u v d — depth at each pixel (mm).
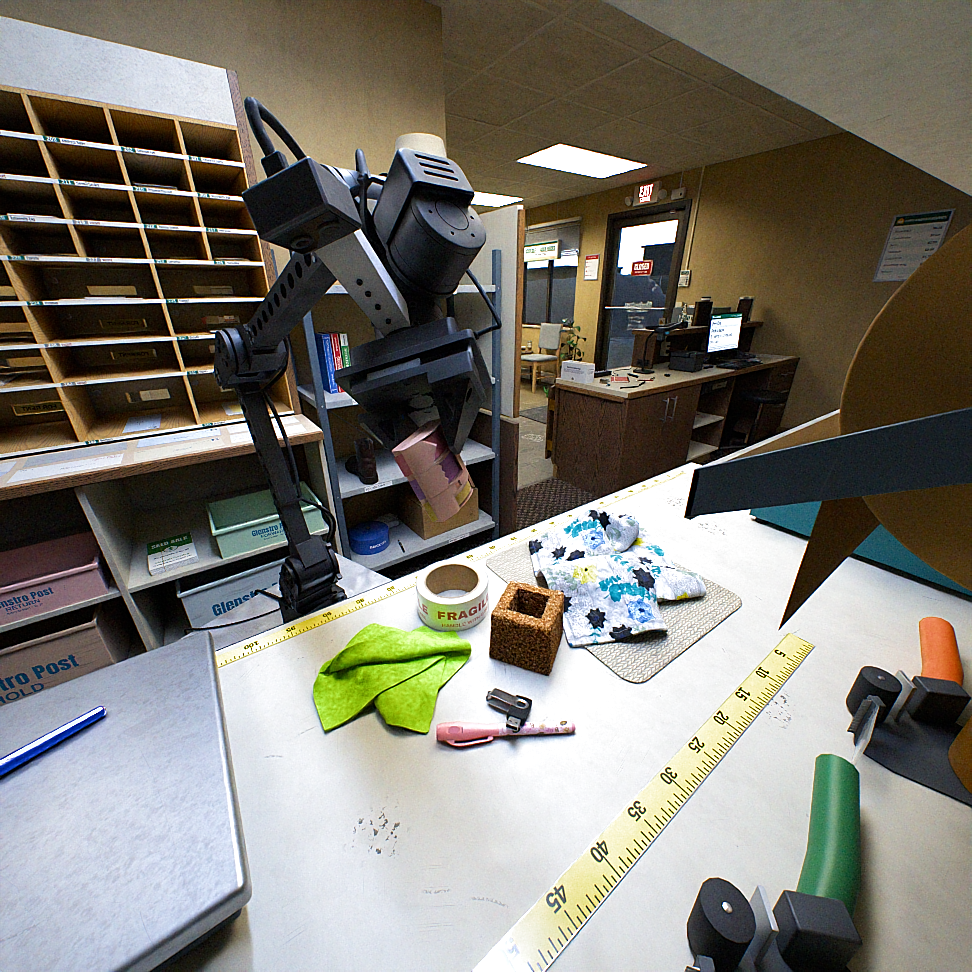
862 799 381
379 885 329
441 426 302
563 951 295
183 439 1437
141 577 1404
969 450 145
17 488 1098
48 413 1584
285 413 1695
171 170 1399
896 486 162
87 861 299
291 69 1572
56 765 360
